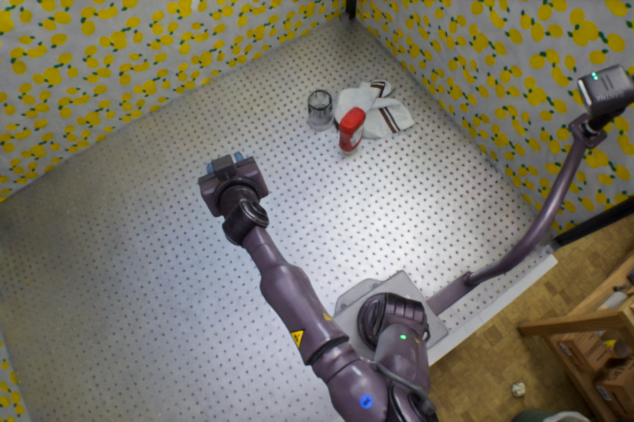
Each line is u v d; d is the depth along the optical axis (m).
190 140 1.129
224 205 0.485
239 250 0.996
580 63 0.665
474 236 1.001
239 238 0.452
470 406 1.491
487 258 0.977
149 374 0.878
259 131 1.138
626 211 0.711
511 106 0.899
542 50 0.729
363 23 1.294
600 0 0.558
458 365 1.556
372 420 0.306
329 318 0.373
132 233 1.018
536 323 1.461
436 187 1.058
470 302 0.935
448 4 0.892
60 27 0.775
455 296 0.771
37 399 0.847
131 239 1.011
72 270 0.979
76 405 0.845
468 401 1.499
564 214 0.925
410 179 1.068
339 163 1.092
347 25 1.303
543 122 0.833
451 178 1.068
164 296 0.951
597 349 1.285
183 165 1.097
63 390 0.858
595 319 1.084
